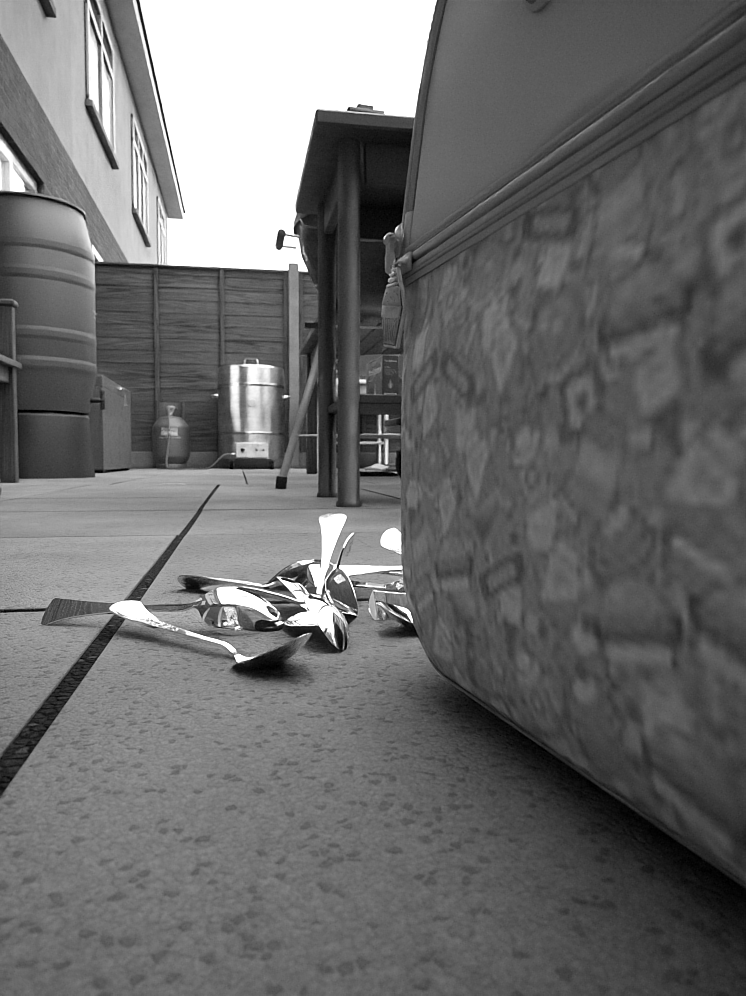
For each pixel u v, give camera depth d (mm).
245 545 801
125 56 9227
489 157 242
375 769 226
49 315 3311
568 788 213
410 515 299
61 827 190
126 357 6587
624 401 169
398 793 210
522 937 147
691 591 149
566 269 193
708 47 147
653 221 162
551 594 199
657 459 158
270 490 2164
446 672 279
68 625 420
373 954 142
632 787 175
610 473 173
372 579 578
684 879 167
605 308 175
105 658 350
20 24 4907
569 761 207
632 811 199
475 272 249
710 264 144
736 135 143
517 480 214
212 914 154
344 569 510
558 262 198
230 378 6139
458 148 266
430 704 286
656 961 140
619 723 175
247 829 189
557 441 195
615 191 178
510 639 222
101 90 7708
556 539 195
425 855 177
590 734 187
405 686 308
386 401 1451
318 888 163
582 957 141
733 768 141
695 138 154
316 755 236
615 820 194
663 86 159
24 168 5153
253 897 160
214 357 6720
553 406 197
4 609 462
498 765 229
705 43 148
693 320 148
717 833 149
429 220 288
